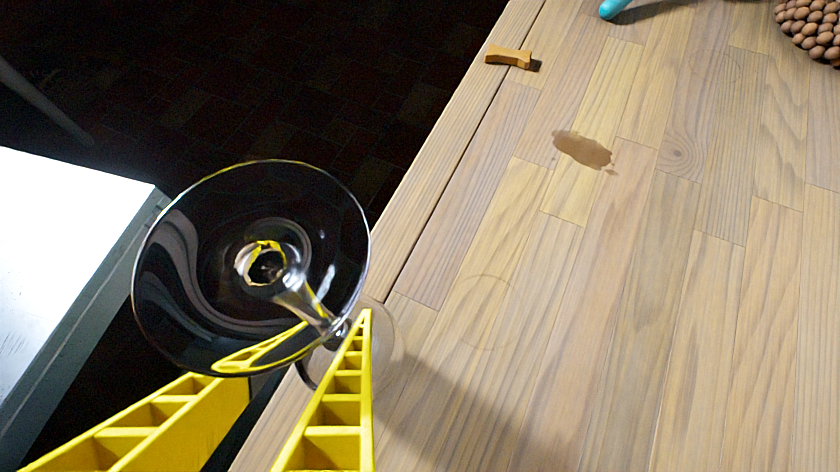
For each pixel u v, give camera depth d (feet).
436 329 0.980
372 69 5.605
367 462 0.235
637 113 1.293
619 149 1.227
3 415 1.027
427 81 5.481
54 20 6.202
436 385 0.921
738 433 0.867
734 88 1.338
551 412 0.891
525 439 0.867
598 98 1.326
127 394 3.676
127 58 5.778
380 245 1.087
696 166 1.194
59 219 1.270
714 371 0.926
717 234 1.089
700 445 0.858
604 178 1.178
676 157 1.210
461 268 1.053
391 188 4.681
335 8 6.245
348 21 6.100
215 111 5.279
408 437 0.872
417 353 0.954
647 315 0.989
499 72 1.388
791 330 0.967
